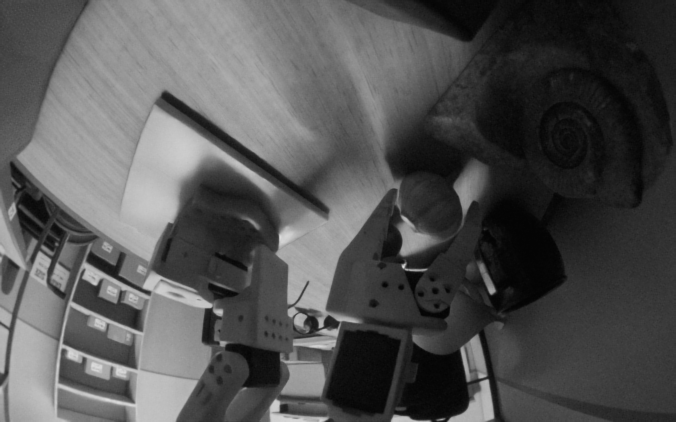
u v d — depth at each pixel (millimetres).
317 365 1727
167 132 110
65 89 62
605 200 51
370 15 80
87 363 836
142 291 1744
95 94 78
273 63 98
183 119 108
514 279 157
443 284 101
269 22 80
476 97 98
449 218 129
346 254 133
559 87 58
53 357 619
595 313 153
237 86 105
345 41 92
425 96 118
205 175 142
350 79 109
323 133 136
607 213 128
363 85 112
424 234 149
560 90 58
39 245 437
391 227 197
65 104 70
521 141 96
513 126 100
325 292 356
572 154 68
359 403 71
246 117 121
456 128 115
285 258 258
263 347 120
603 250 140
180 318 2216
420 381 327
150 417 1225
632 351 67
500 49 78
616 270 117
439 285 101
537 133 83
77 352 772
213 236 164
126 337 1309
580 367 167
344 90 114
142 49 71
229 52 88
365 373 77
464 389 668
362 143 144
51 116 69
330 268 286
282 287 168
